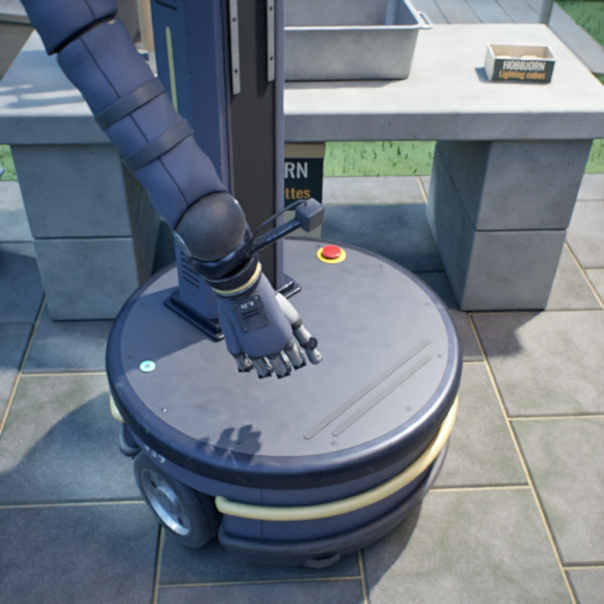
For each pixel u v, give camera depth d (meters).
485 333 1.529
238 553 1.058
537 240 1.479
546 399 1.385
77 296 1.495
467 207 1.501
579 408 1.368
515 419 1.347
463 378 1.425
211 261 0.775
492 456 1.276
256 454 0.931
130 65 0.686
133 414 0.986
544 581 1.093
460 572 1.101
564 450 1.288
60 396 1.367
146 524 1.156
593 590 1.083
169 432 0.958
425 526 1.163
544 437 1.311
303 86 1.339
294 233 1.582
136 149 0.703
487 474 1.246
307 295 1.187
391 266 1.255
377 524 1.042
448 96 1.316
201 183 0.723
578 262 1.740
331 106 1.273
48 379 1.401
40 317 1.548
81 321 1.535
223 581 1.087
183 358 1.066
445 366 1.064
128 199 1.379
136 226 1.464
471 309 1.578
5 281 1.637
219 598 1.062
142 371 1.044
